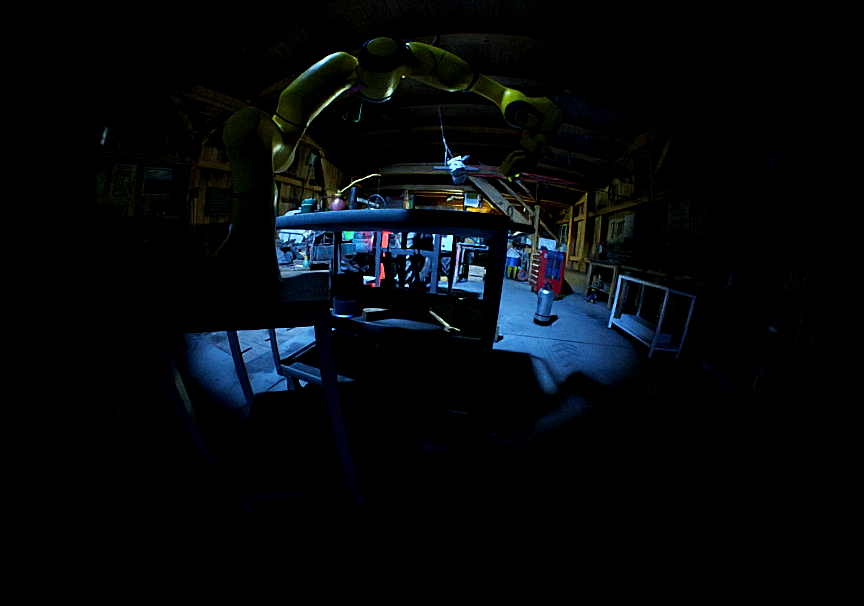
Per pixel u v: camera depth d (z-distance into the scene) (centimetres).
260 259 38.0
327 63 27.2
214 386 82.2
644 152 254.3
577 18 81.8
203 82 111.0
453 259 253.7
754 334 69.2
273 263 41.9
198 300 26.7
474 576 31.4
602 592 17.5
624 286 284.1
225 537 23.2
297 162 409.0
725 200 108.2
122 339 74.0
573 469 65.4
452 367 105.3
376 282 227.9
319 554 31.7
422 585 28.7
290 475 43.3
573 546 35.4
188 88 81.6
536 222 567.1
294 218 66.5
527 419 96.9
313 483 43.3
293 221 66.9
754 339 69.1
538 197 547.6
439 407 77.6
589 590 19.8
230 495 36.9
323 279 51.5
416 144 502.3
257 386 94.2
